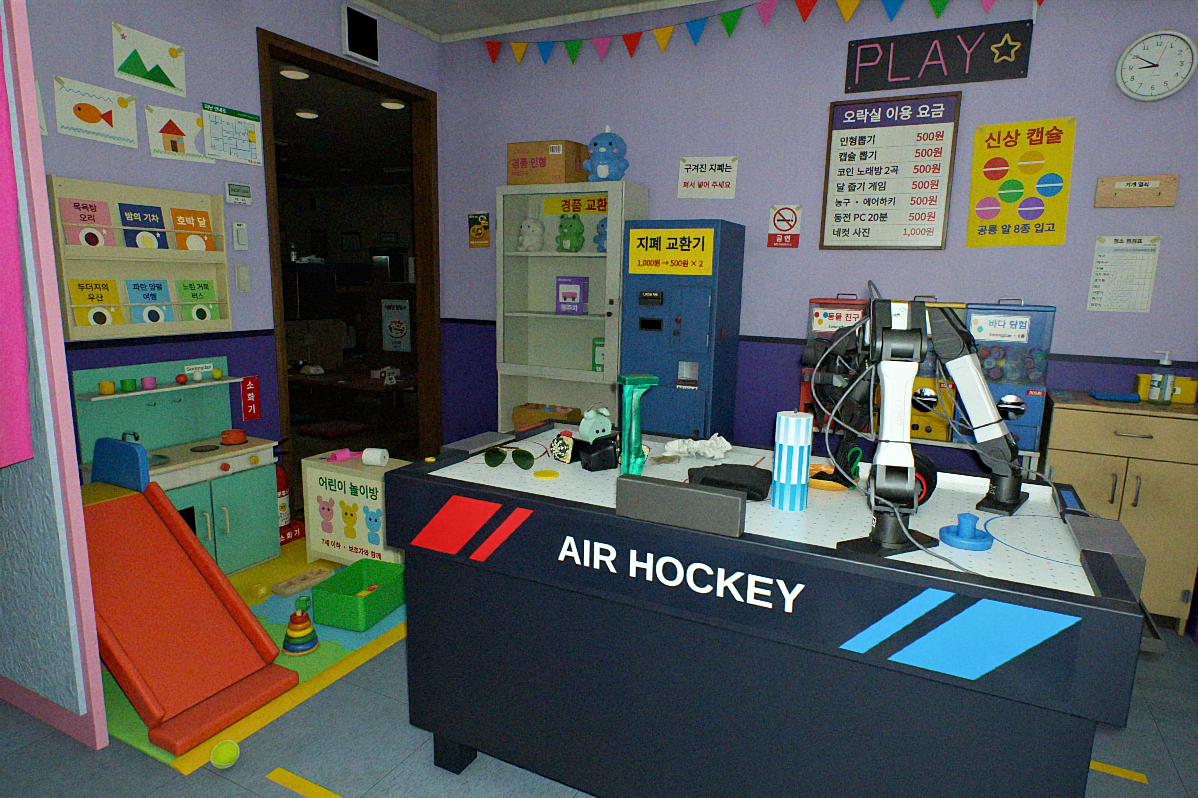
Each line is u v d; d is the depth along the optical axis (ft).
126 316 8.809
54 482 5.617
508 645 5.253
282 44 10.421
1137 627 3.362
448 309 14.342
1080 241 9.444
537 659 5.149
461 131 13.568
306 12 10.777
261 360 10.678
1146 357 9.310
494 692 5.384
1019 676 3.624
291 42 10.553
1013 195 9.702
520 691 5.267
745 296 11.578
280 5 10.371
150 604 6.756
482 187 13.543
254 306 10.487
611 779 5.010
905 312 4.504
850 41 10.291
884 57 10.125
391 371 20.301
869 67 10.230
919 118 10.053
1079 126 9.265
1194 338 9.057
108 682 6.962
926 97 9.953
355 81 12.156
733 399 11.556
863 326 5.185
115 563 6.836
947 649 3.763
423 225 13.862
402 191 39.447
